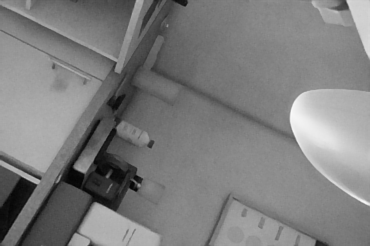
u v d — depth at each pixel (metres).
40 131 2.568
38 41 2.784
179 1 2.636
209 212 3.257
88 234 2.430
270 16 3.113
